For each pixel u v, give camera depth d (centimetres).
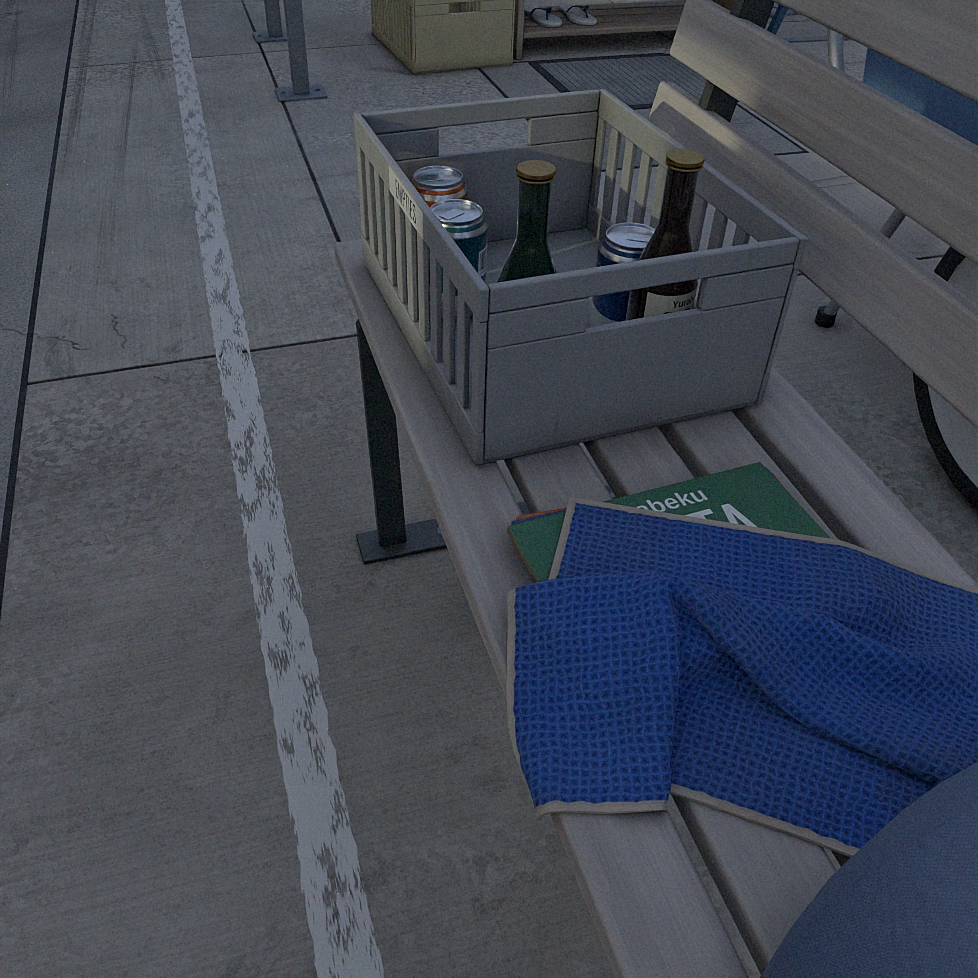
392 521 131.8
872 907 35.9
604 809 56.0
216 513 140.3
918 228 222.9
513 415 77.9
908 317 76.5
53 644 120.5
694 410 85.5
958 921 33.2
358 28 340.9
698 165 73.6
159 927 93.3
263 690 116.0
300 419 158.5
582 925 94.8
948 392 72.9
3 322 180.0
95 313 183.3
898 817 39.8
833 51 167.0
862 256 81.1
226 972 90.2
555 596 64.7
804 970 38.4
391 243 93.0
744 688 63.1
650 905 51.9
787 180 90.0
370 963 91.2
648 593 62.1
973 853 34.1
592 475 80.2
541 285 70.1
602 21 324.0
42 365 169.1
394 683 117.4
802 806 56.5
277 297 189.4
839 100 82.9
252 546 135.0
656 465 81.5
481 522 75.4
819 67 85.2
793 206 89.4
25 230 210.3
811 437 85.1
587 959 92.2
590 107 104.3
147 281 193.4
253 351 175.3
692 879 53.1
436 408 87.0
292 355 173.3
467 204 93.6
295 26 268.3
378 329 97.3
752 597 66.3
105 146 249.4
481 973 90.9
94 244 205.7
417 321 91.2
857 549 70.7
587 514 72.5
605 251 88.3
